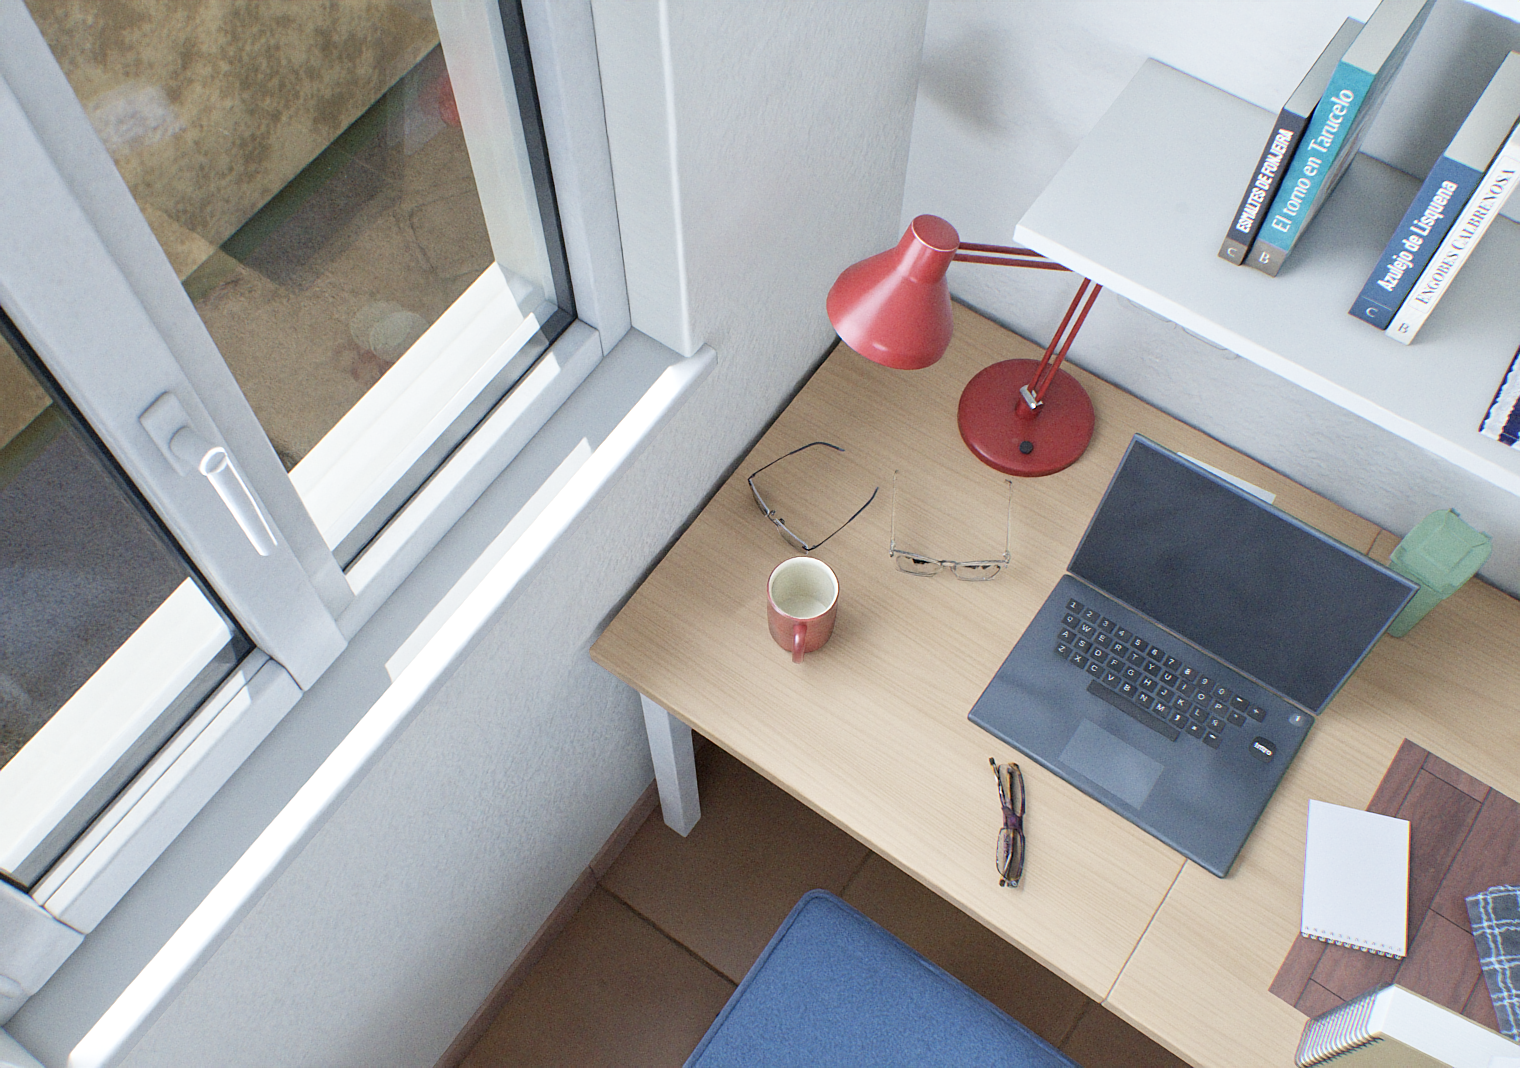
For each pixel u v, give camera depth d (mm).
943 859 1549
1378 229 1307
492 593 1392
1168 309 1289
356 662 1365
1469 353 1242
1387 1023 1247
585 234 1340
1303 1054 1404
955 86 1609
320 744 1328
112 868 1191
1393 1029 1245
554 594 1538
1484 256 1288
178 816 1235
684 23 1137
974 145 1661
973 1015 1744
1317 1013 1459
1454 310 1263
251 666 1257
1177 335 1692
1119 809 1551
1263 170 1197
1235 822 1538
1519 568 1636
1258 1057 1443
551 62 1158
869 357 1427
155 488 985
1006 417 1775
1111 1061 2151
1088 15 1425
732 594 1704
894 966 1772
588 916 2284
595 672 1784
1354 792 1563
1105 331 1765
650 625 1690
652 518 1665
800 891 2287
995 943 2237
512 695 1591
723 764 2390
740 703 1641
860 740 1614
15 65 745
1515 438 1197
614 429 1471
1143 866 1536
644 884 2304
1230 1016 1462
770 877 2300
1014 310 1843
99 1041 1215
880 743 1612
